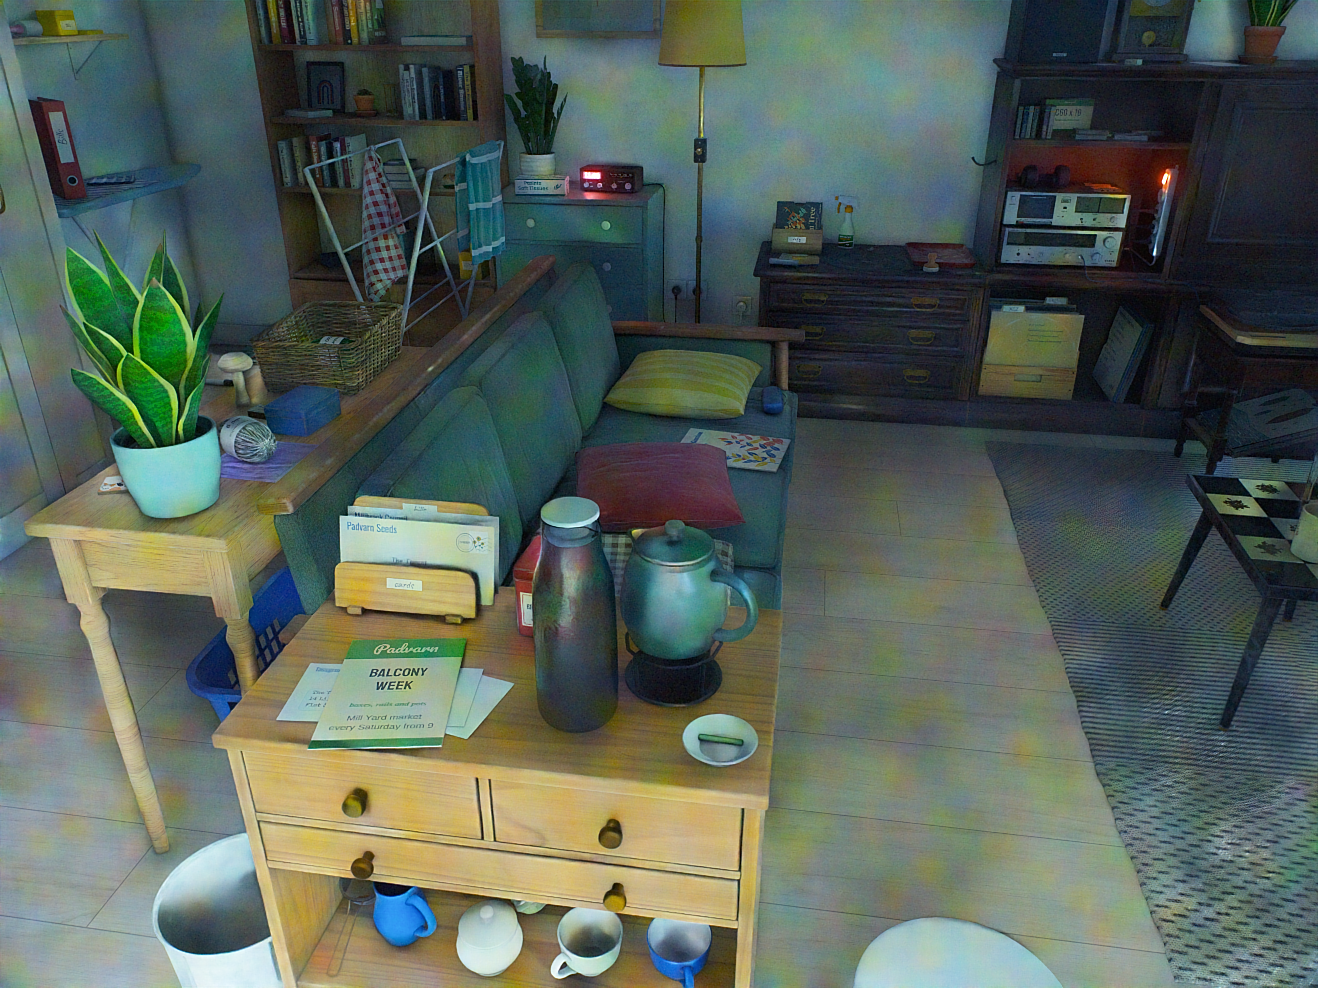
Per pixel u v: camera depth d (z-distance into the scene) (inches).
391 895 55.72
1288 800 81.13
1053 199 142.17
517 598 50.70
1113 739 87.83
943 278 143.69
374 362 85.54
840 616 105.81
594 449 95.08
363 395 82.69
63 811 80.33
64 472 123.34
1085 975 66.82
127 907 71.83
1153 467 139.08
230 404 80.84
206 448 62.46
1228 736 88.19
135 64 164.46
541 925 55.71
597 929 54.32
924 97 152.52
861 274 145.36
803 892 73.04
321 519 64.68
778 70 154.08
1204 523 99.74
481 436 75.86
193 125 172.41
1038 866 75.24
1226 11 141.61
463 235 105.49
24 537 119.66
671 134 160.67
